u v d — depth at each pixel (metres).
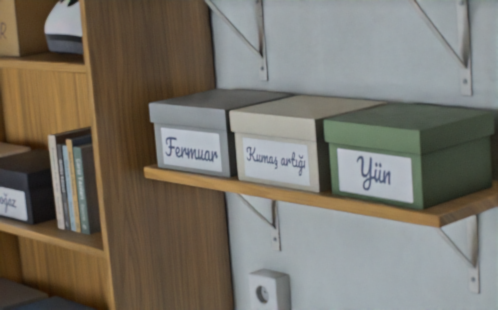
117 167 2.487
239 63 2.581
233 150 2.333
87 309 2.982
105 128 2.458
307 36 2.419
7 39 2.707
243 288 2.712
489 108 2.124
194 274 2.653
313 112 2.195
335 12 2.351
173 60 2.559
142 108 2.516
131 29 2.478
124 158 2.497
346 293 2.475
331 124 2.100
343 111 2.181
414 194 1.989
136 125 2.510
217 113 2.316
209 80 2.631
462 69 2.146
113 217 2.492
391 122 2.039
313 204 2.146
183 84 2.583
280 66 2.491
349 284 2.464
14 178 2.779
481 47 2.111
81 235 2.645
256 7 2.504
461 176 2.036
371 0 2.277
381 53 2.284
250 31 2.537
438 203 2.004
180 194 2.606
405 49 2.239
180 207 2.609
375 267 2.401
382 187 2.041
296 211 2.538
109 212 2.484
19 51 2.686
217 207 2.680
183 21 2.567
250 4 2.522
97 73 2.432
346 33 2.340
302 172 2.177
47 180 2.778
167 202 2.584
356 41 2.325
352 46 2.335
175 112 2.402
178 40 2.563
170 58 2.553
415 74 2.233
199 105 2.376
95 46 2.422
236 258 2.710
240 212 2.670
